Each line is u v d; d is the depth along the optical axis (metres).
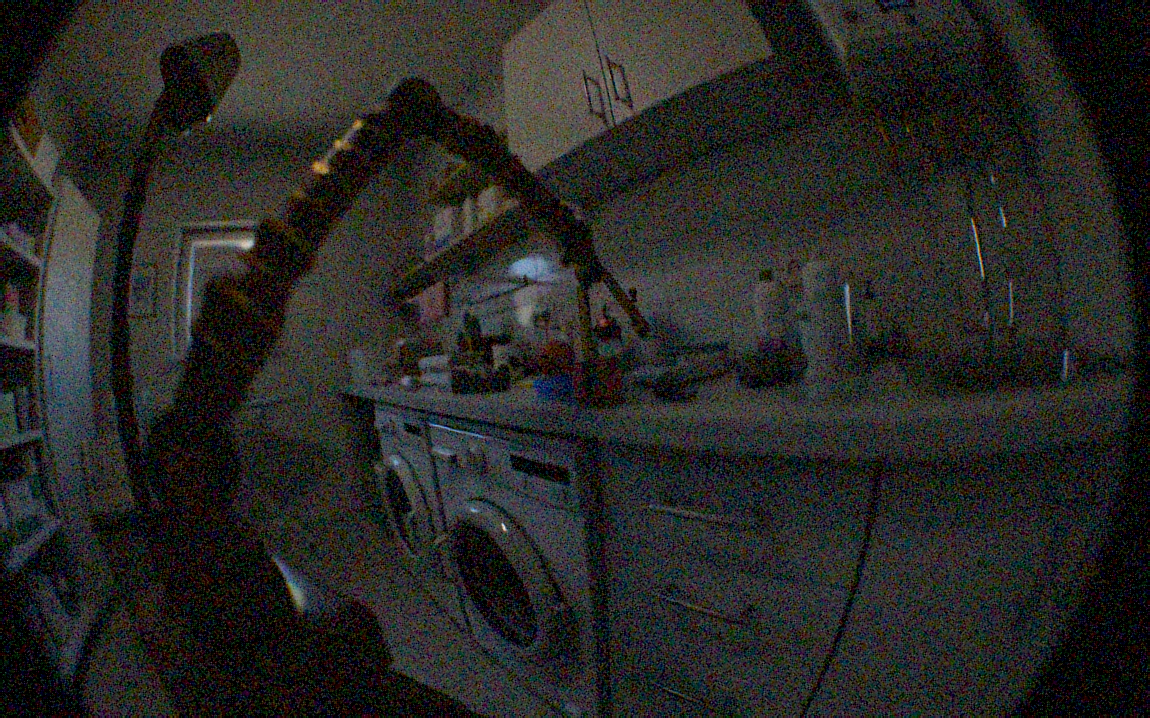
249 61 1.041
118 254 0.267
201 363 0.298
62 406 0.493
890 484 0.249
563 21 0.864
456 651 0.959
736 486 0.391
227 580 0.247
